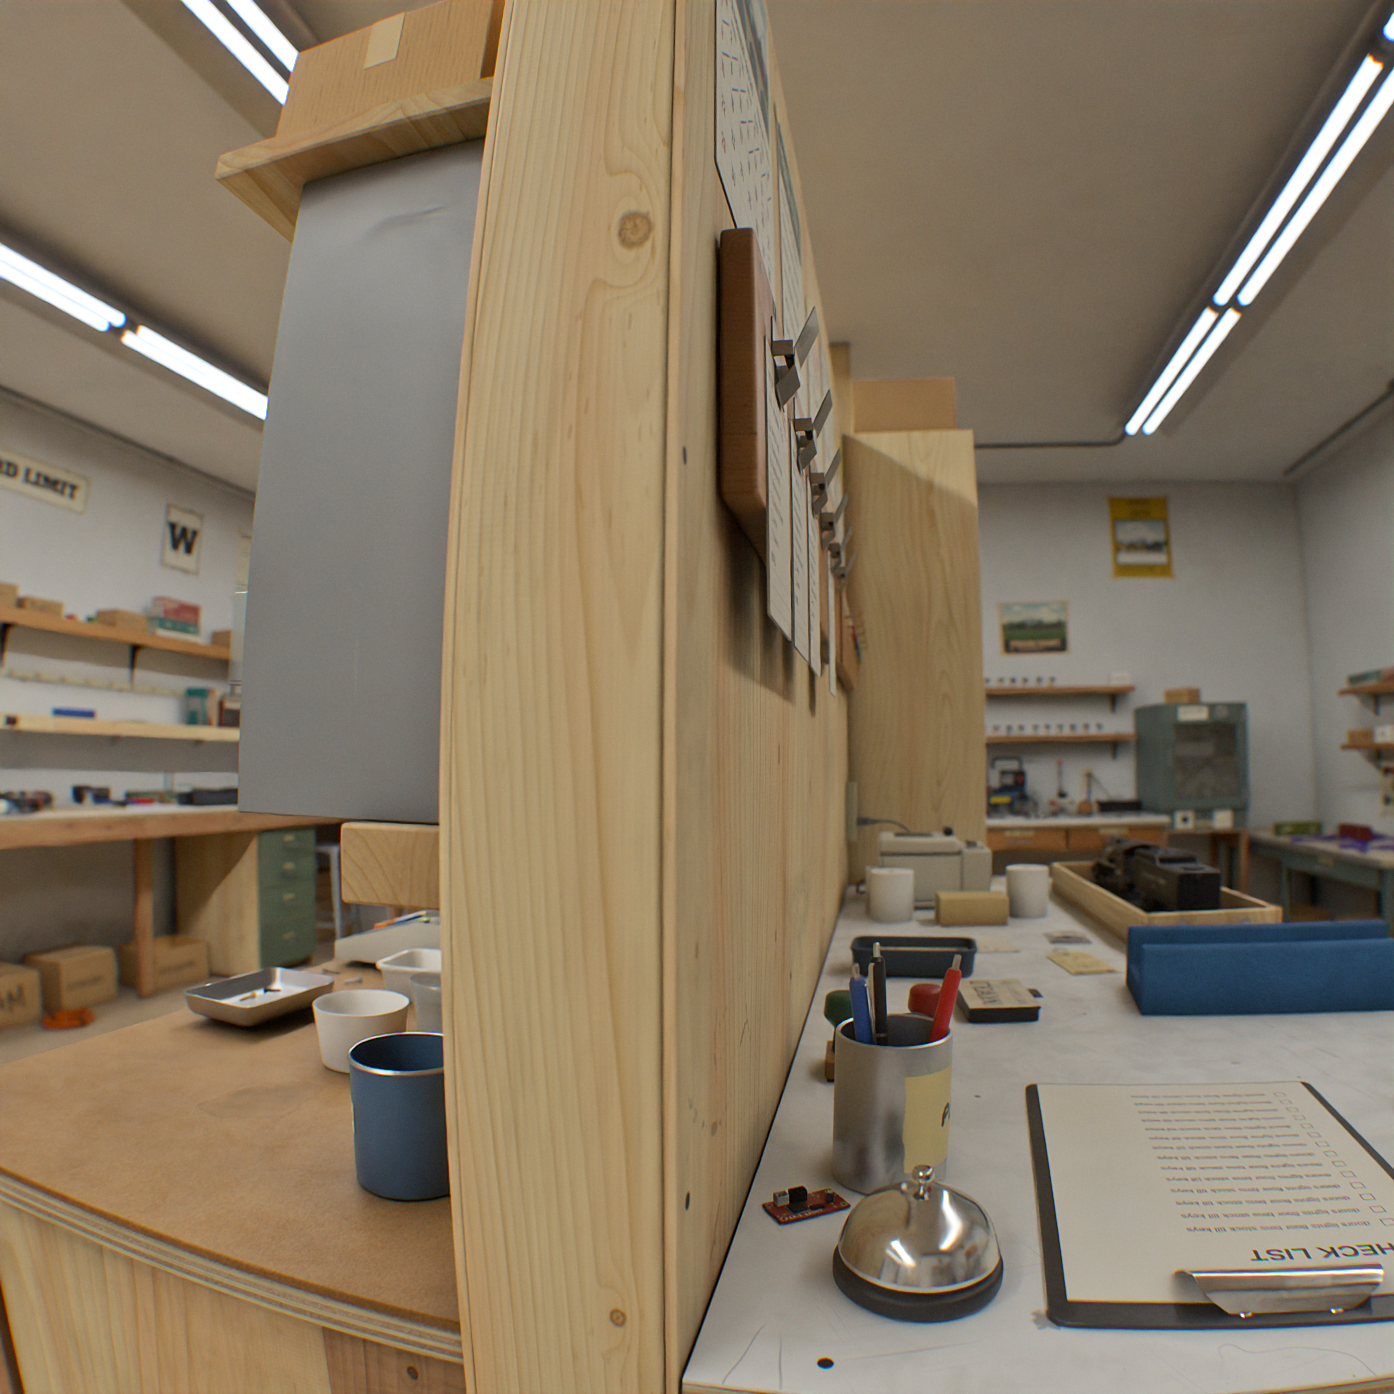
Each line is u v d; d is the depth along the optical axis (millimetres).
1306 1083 549
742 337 413
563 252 355
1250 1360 271
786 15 1588
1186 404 3335
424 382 414
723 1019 410
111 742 3878
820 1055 724
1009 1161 495
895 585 1824
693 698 356
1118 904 1146
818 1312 347
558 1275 314
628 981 320
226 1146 481
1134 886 1383
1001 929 1261
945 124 1920
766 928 563
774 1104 603
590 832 328
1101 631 4613
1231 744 4146
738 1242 413
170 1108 525
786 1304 354
